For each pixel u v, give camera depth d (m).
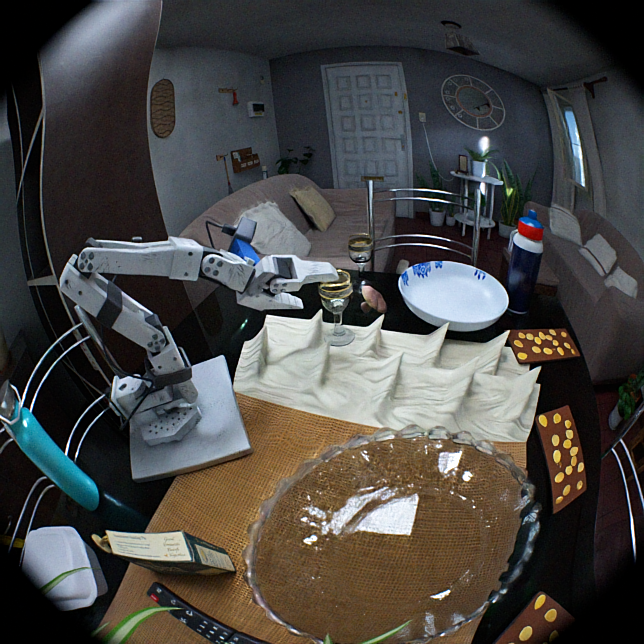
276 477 0.270
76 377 0.995
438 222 2.960
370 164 2.988
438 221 2.951
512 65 1.060
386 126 2.628
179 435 0.293
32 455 0.093
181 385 0.294
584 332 1.009
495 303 0.450
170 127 1.452
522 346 0.369
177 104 1.410
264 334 0.401
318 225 1.715
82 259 0.166
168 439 0.287
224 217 1.160
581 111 0.628
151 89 1.053
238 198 1.265
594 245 1.202
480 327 0.389
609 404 0.792
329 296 0.381
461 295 0.497
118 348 0.544
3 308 0.421
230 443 0.294
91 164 0.344
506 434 0.265
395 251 2.473
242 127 2.325
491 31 0.498
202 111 1.715
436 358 0.366
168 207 1.732
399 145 2.741
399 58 1.936
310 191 1.776
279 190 1.553
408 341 0.424
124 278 0.546
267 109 2.651
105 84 0.203
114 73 0.199
